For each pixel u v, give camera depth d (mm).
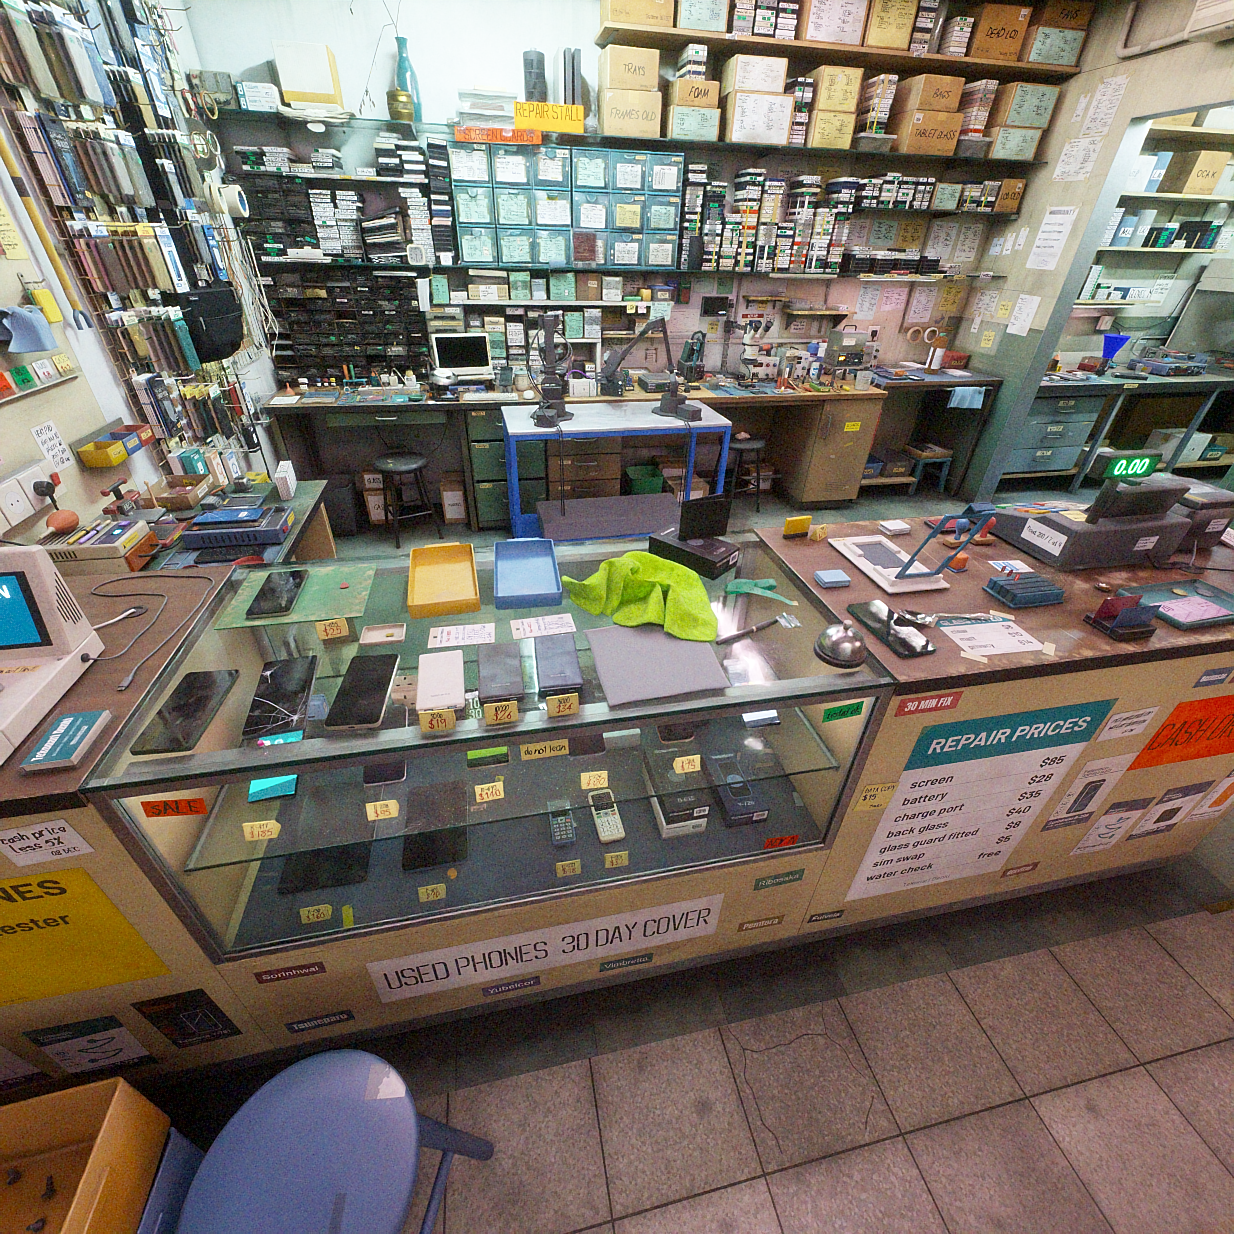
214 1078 1199
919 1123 1167
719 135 2999
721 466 2905
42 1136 818
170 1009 990
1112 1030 1316
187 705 805
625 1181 1084
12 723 736
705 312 3423
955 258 3713
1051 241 3280
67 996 913
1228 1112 1198
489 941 1084
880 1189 1084
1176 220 3881
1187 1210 1075
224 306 2133
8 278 1394
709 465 4160
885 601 1107
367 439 3578
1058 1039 1297
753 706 872
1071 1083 1230
